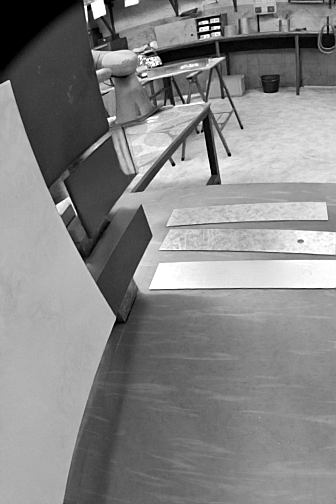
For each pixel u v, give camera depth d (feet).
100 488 0.863
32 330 0.577
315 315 1.294
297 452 0.968
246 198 1.822
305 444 0.984
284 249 1.525
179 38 10.864
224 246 1.552
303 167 8.095
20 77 0.415
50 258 0.633
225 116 11.210
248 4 10.446
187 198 1.860
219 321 1.286
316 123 10.288
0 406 0.455
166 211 1.786
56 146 0.630
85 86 0.671
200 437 0.998
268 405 1.069
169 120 4.886
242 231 1.619
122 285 1.053
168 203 1.840
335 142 9.167
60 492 0.597
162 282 1.419
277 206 1.748
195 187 1.938
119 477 0.895
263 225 1.655
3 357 0.480
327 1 10.254
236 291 1.381
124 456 0.943
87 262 0.952
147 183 3.728
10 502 0.417
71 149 0.696
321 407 1.061
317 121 10.428
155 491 0.877
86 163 4.086
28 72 0.433
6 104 0.377
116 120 5.033
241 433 1.009
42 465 0.555
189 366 1.163
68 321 0.717
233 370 1.152
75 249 0.732
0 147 0.403
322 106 11.674
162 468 0.927
